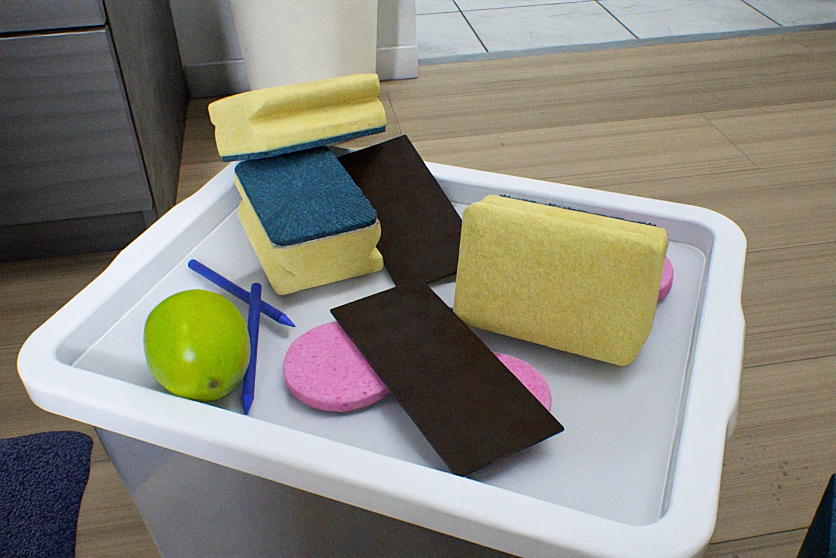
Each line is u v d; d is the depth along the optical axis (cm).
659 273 52.0
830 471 72.7
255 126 63.7
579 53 152.8
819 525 56.6
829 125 126.9
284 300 61.4
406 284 59.0
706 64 147.3
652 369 53.9
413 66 143.5
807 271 96.6
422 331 54.7
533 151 122.1
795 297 92.7
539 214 52.1
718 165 117.5
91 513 70.7
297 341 55.0
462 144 124.4
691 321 57.4
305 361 53.4
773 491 71.1
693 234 64.3
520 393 49.8
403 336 54.3
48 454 75.5
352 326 55.3
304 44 113.2
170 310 49.1
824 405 79.2
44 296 95.8
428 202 67.3
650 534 40.7
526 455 48.4
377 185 69.3
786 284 94.7
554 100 136.4
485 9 173.7
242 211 67.4
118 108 86.9
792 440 75.7
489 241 53.3
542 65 148.5
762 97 135.6
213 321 48.8
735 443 75.5
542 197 67.6
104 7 82.5
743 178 114.4
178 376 48.1
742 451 74.7
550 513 41.8
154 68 107.8
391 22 139.4
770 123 127.9
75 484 72.8
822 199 109.5
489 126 129.1
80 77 84.3
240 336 49.8
